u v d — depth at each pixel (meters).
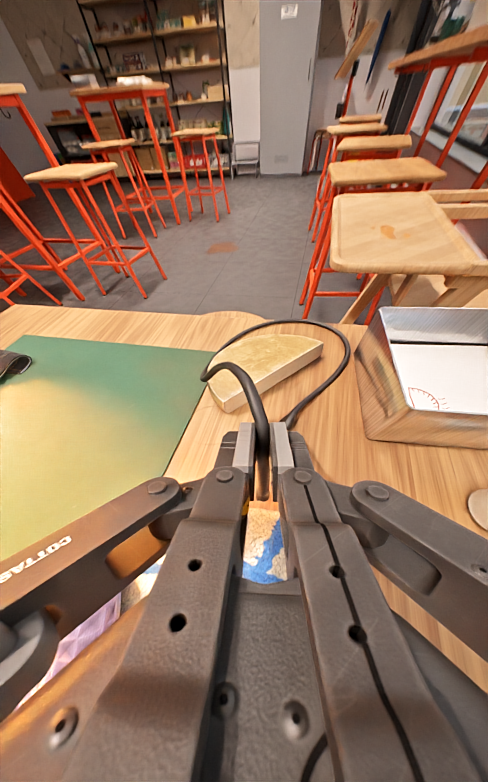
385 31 2.783
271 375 0.236
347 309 1.502
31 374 0.289
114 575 0.061
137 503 0.065
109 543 0.055
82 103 1.954
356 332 0.305
